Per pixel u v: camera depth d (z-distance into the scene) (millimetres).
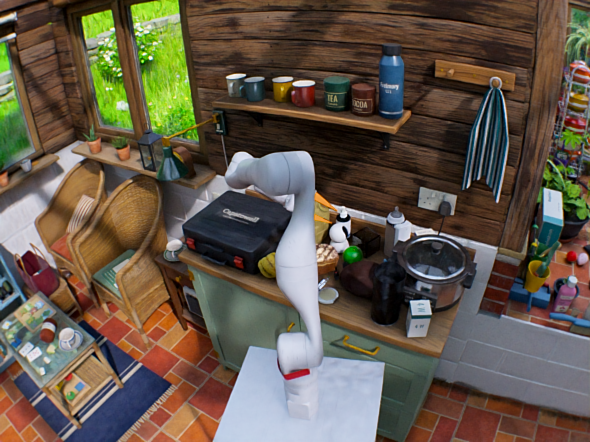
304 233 860
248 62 1621
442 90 1269
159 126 3557
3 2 1816
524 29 1009
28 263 2391
